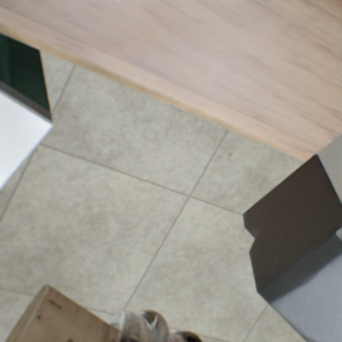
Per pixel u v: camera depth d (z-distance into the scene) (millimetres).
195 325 1490
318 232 54
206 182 1319
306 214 58
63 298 65
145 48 201
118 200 1282
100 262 1338
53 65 1124
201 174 1307
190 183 1309
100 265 1341
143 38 200
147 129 1228
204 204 1342
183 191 1314
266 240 59
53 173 1217
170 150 1262
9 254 1271
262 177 1351
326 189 59
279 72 218
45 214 1252
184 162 1283
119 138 1221
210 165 1303
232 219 1380
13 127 379
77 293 1358
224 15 204
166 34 201
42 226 1262
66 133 1187
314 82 223
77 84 1151
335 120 233
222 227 1383
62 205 1253
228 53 210
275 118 226
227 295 1475
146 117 1216
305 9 210
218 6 202
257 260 58
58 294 65
